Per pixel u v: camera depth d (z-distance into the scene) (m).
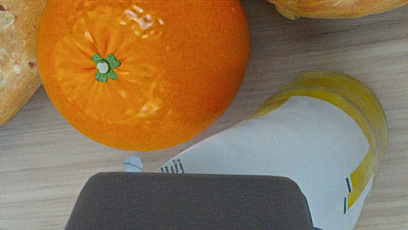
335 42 0.282
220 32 0.249
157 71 0.240
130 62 0.239
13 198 0.333
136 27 0.238
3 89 0.290
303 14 0.260
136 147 0.258
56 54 0.247
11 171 0.330
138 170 0.111
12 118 0.312
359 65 0.281
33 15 0.283
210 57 0.246
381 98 0.282
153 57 0.239
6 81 0.290
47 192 0.328
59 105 0.255
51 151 0.323
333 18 0.262
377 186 0.289
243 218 0.094
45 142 0.322
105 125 0.249
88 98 0.246
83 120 0.252
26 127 0.323
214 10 0.249
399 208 0.289
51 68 0.250
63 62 0.246
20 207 0.333
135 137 0.252
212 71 0.248
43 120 0.320
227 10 0.254
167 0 0.241
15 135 0.325
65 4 0.247
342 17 0.259
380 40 0.277
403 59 0.277
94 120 0.249
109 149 0.315
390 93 0.281
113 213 0.095
